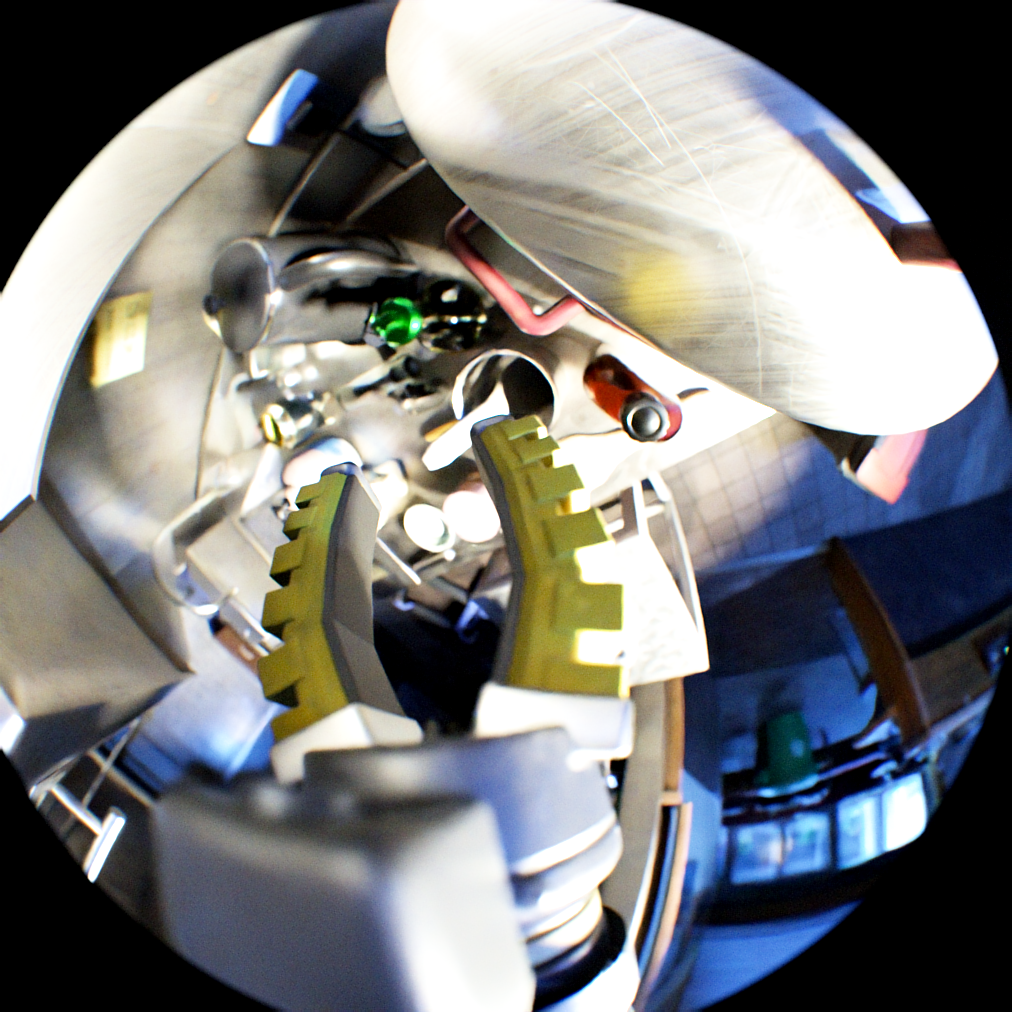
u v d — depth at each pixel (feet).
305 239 0.696
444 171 0.242
